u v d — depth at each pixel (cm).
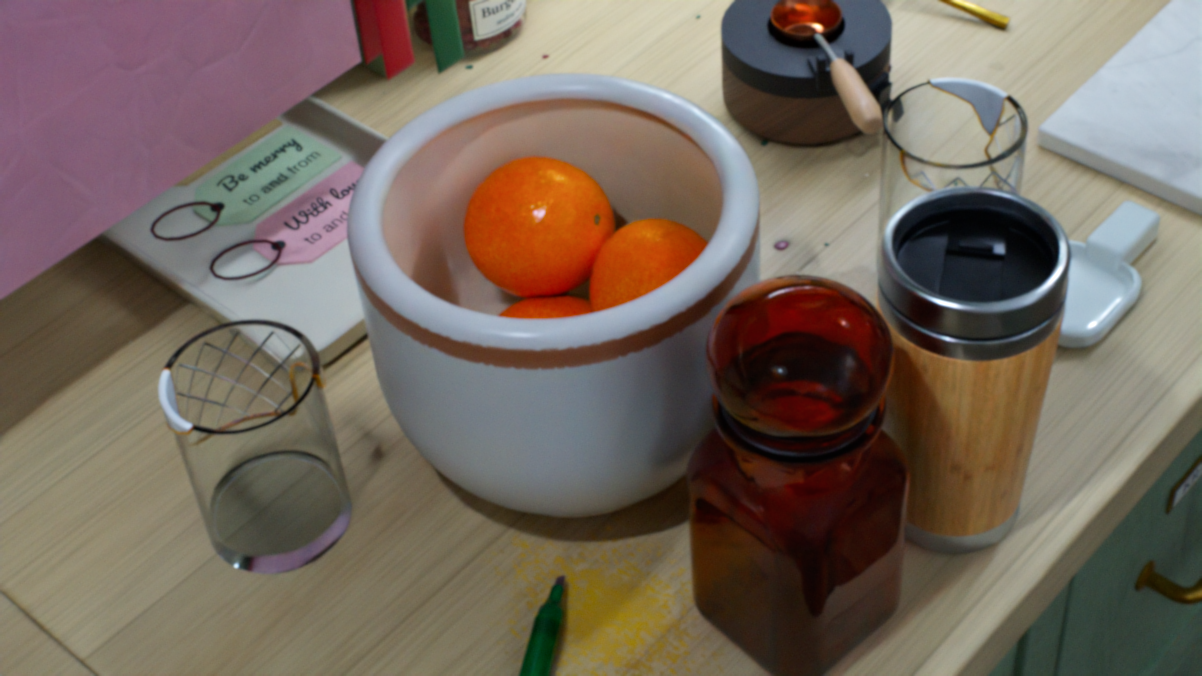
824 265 106.0
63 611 91.8
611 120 94.1
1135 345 100.0
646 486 88.5
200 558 93.6
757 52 111.2
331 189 112.5
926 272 82.2
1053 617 103.6
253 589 92.0
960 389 81.6
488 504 94.9
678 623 88.9
